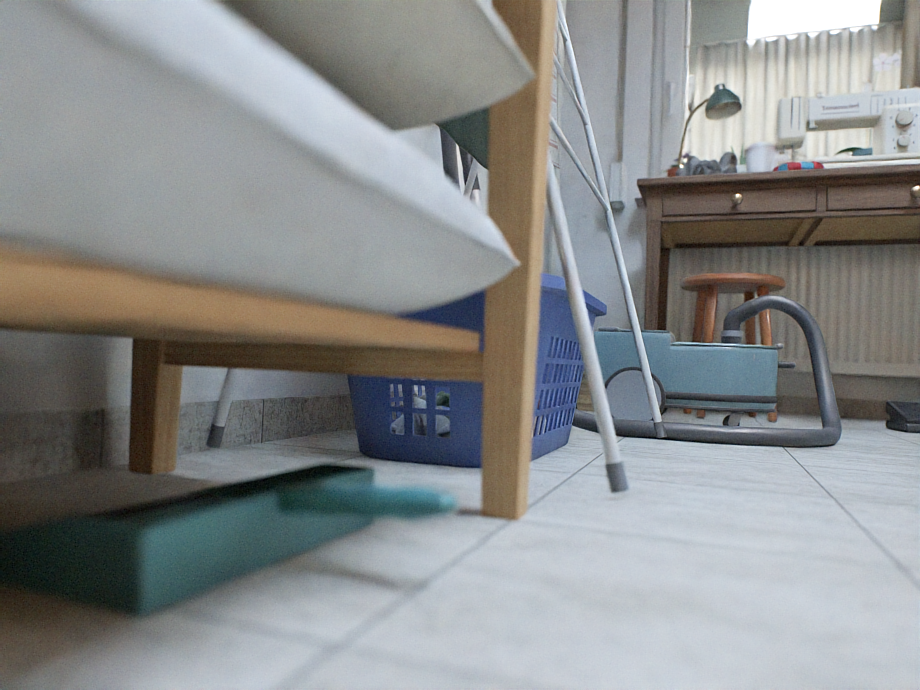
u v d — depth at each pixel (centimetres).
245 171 25.0
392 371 66.3
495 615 37.7
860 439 159.0
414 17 40.2
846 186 191.9
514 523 59.9
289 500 45.0
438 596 40.4
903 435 176.1
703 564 49.5
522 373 60.8
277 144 26.3
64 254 23.4
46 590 37.7
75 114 18.2
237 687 28.3
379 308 45.4
